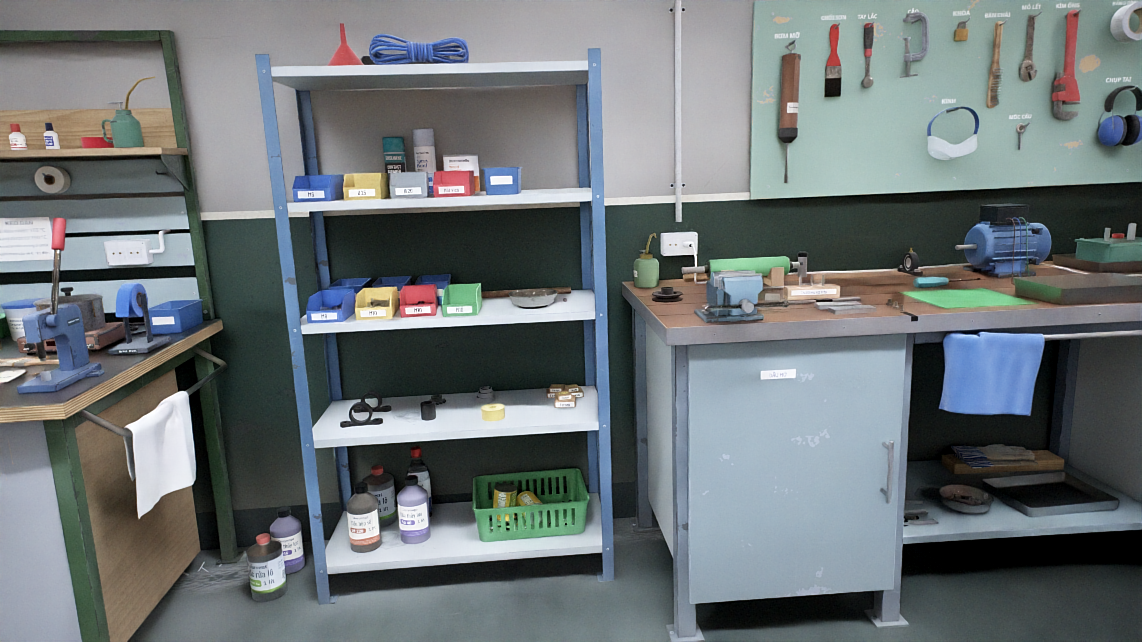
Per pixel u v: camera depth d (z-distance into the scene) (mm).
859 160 2565
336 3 2363
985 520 2346
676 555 2039
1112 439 2589
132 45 2340
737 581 2044
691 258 2622
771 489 1998
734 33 2483
